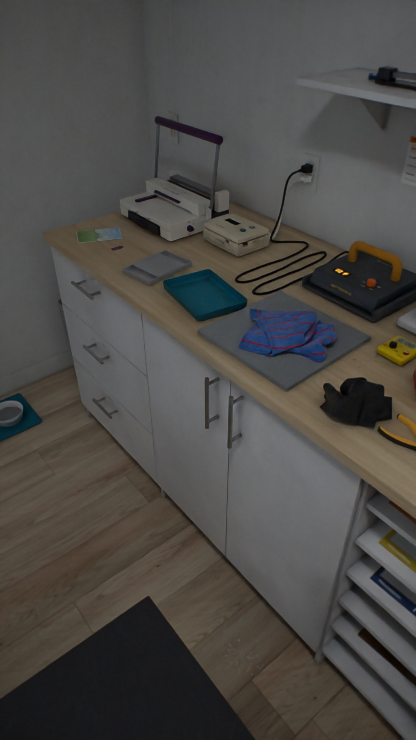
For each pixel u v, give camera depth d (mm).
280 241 1791
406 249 1582
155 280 1569
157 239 1819
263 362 1246
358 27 1431
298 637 1647
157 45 2103
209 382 1323
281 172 1852
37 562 1852
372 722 1463
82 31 2006
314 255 1720
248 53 1761
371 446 1048
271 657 1599
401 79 1327
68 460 2228
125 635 863
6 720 767
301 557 1367
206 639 1642
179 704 783
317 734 1441
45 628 1669
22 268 2317
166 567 1836
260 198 1985
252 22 1699
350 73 1396
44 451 2269
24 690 799
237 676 1557
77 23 1981
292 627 1573
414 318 1363
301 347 1262
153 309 1457
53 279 2439
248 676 1557
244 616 1699
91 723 764
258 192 1981
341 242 1765
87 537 1932
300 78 1344
